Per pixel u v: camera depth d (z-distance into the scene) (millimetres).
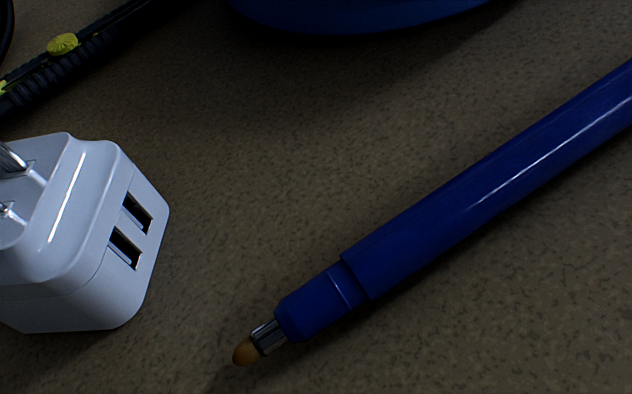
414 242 118
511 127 143
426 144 149
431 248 119
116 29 229
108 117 206
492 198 120
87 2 274
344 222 142
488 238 126
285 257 141
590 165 129
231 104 187
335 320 120
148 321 142
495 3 176
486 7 176
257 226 150
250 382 123
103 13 261
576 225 121
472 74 160
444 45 171
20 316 142
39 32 271
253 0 189
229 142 175
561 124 123
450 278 123
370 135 158
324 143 162
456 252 127
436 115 154
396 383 113
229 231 152
